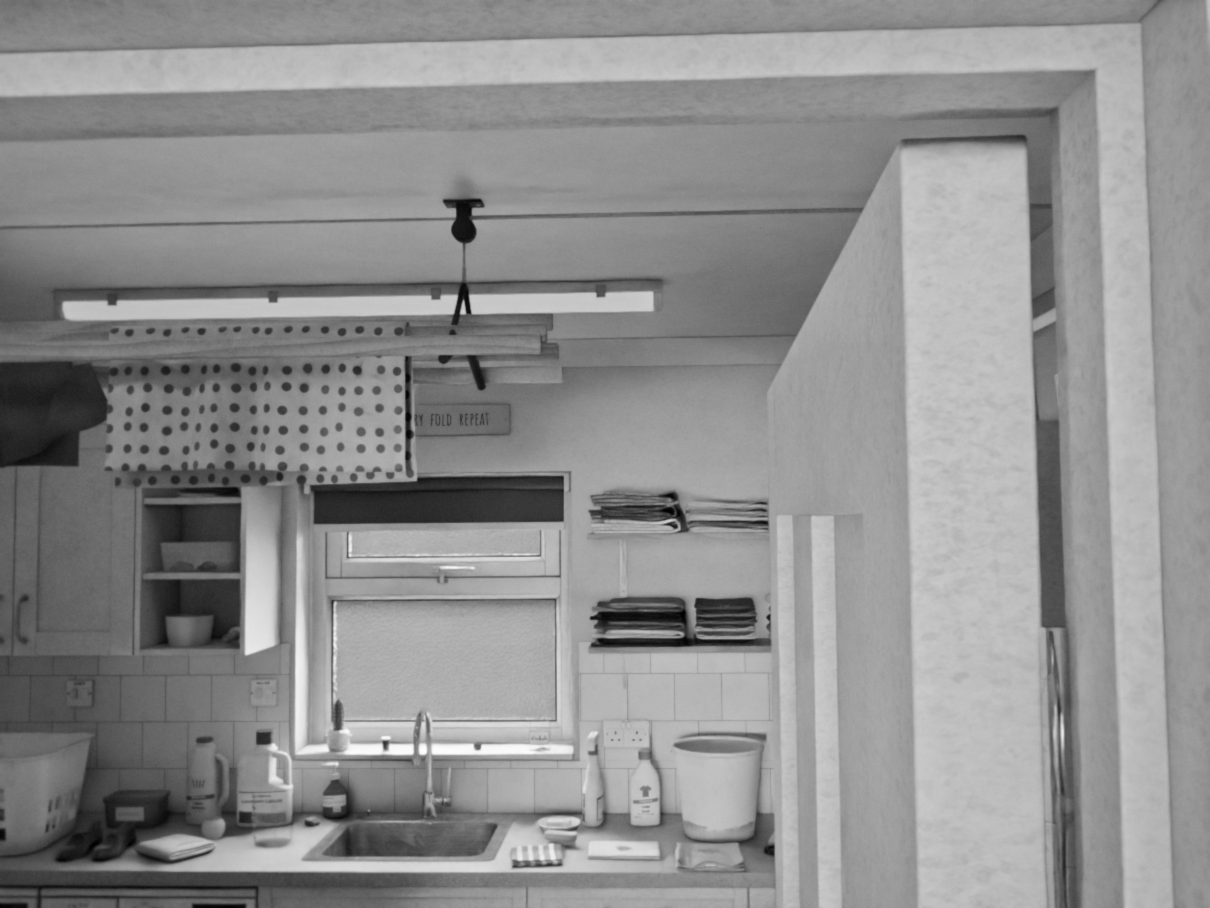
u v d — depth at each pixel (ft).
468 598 12.870
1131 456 0.936
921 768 1.177
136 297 9.345
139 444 6.409
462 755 12.175
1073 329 1.015
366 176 6.350
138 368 6.434
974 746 1.174
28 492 11.516
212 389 6.386
